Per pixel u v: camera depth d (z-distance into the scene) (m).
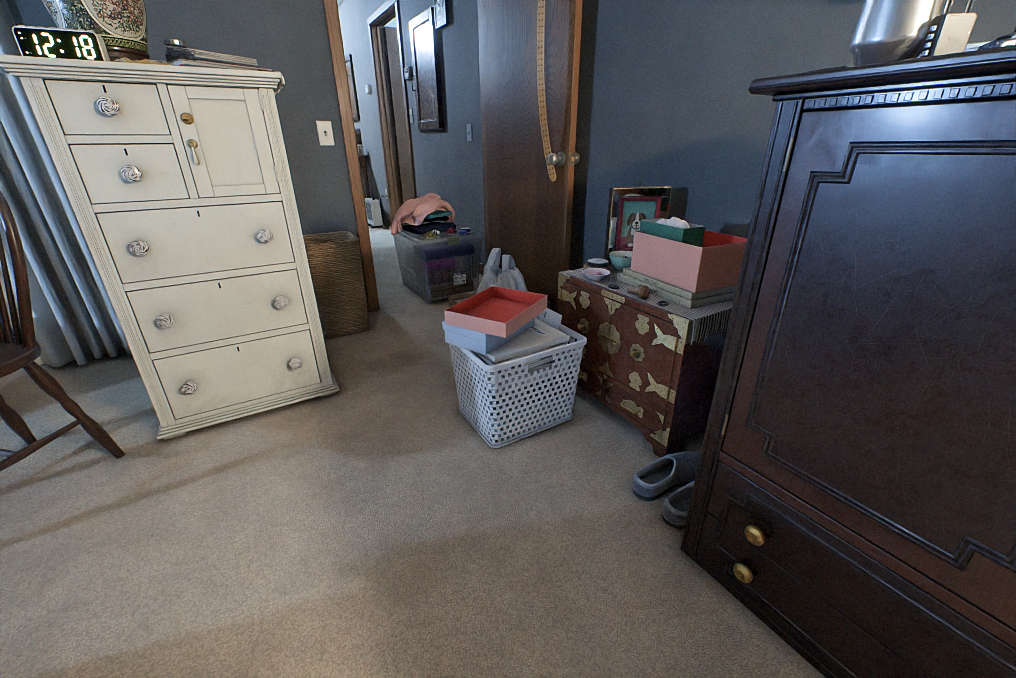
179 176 1.265
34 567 1.034
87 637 0.885
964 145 0.504
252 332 1.511
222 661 0.841
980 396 0.541
